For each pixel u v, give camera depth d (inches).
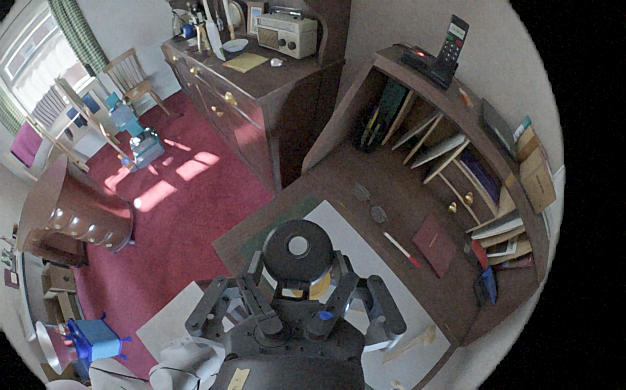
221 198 51.18
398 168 17.95
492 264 7.67
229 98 26.87
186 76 49.52
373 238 14.83
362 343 2.37
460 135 10.86
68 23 21.74
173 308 18.67
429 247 12.55
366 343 2.45
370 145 18.12
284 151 32.28
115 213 40.79
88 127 60.11
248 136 33.57
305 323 3.28
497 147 5.70
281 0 22.05
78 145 60.49
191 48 32.71
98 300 36.31
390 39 15.40
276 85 20.12
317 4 13.37
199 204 51.02
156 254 44.50
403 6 10.36
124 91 65.92
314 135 35.39
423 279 11.56
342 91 29.35
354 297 4.37
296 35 19.63
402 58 10.61
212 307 3.91
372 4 13.39
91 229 32.22
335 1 13.82
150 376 7.45
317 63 22.28
